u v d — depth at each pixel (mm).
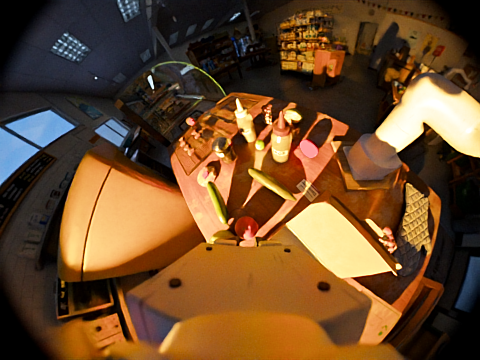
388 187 161
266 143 383
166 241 654
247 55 2887
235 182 357
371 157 159
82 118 994
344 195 224
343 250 105
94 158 212
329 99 1489
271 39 3958
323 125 334
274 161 342
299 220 168
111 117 2336
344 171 237
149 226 513
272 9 2486
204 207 356
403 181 143
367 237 70
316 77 1653
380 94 1082
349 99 1332
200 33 3263
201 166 446
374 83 1256
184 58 4053
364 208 187
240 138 439
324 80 1535
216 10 1740
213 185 315
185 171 430
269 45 4415
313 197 256
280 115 190
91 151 205
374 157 154
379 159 145
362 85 1366
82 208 182
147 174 615
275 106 467
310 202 254
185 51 3752
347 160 244
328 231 124
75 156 719
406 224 96
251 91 2448
